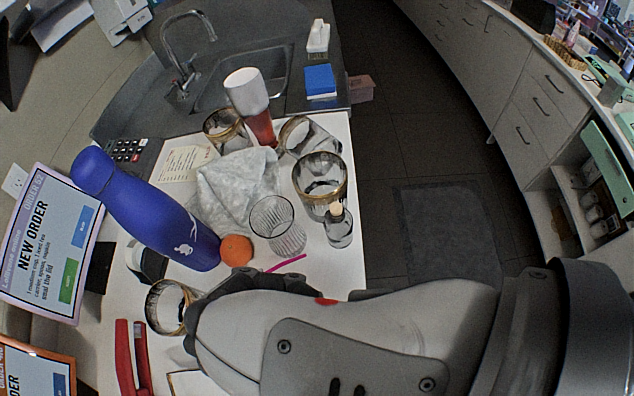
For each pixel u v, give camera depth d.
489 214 1.241
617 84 0.382
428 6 1.886
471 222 1.226
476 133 1.553
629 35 1.593
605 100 0.471
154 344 0.300
